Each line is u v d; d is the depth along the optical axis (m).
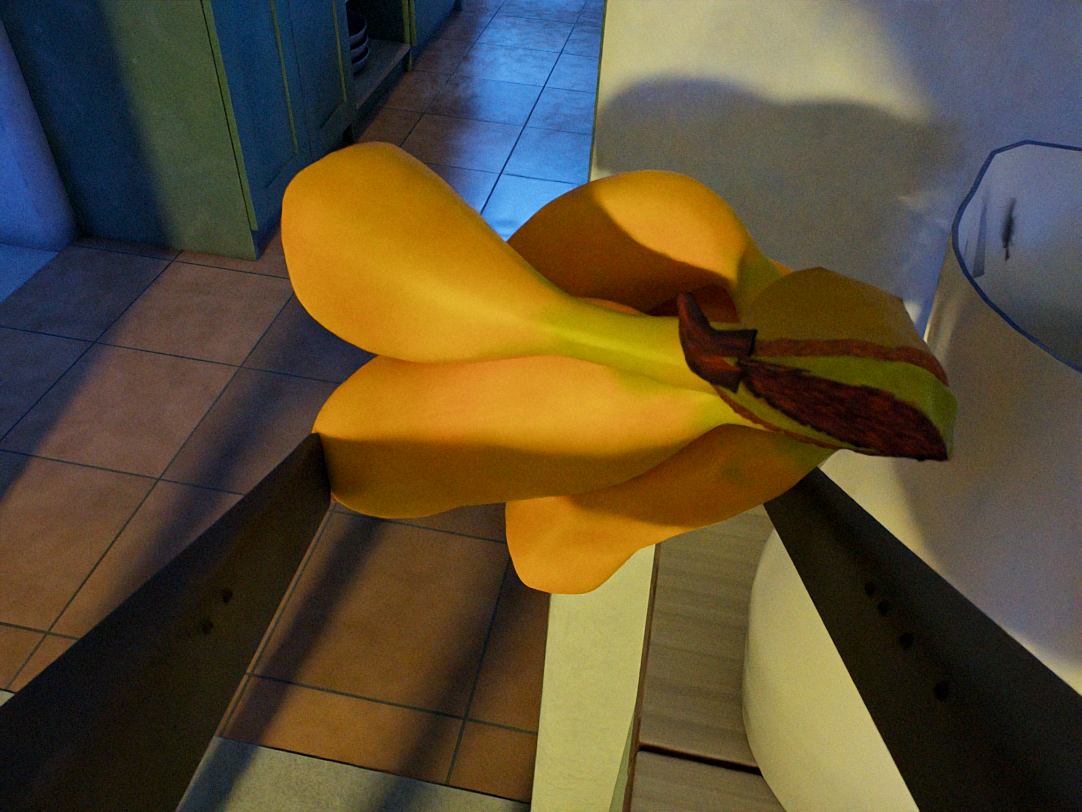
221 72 1.750
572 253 0.158
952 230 0.183
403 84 2.879
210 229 2.023
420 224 0.124
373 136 2.583
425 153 2.519
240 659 0.129
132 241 2.094
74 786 0.086
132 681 0.100
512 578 1.416
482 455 0.144
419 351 0.127
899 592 0.118
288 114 2.073
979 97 0.259
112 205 2.031
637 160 0.294
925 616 0.112
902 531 0.199
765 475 0.148
